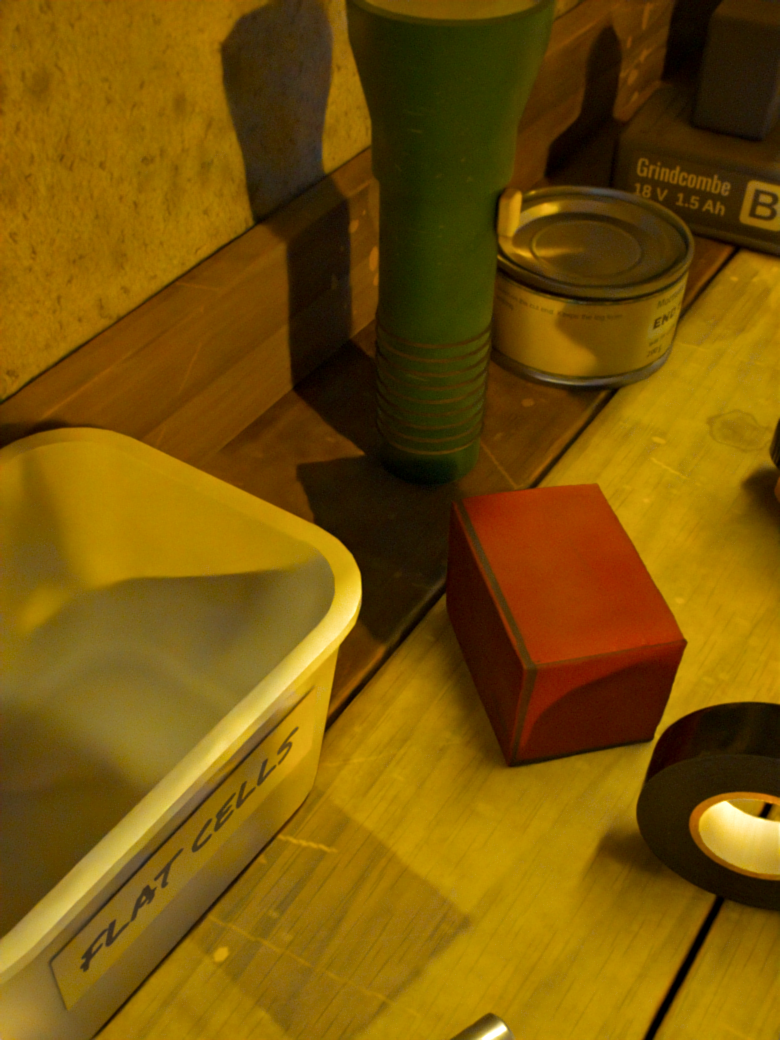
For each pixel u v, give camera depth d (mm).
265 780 313
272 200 467
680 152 560
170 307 419
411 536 441
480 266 390
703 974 323
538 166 619
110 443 343
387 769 370
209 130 416
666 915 335
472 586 372
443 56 323
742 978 322
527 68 336
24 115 342
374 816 358
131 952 297
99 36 353
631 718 363
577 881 343
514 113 350
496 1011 316
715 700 388
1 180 346
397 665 399
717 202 567
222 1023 314
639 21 651
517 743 359
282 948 329
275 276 453
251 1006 318
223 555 341
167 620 379
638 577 354
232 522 329
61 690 388
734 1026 313
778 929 332
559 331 482
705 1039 311
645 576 355
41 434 346
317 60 451
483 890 341
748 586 424
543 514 373
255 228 456
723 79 546
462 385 424
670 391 502
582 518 371
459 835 354
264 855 349
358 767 371
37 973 254
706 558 433
